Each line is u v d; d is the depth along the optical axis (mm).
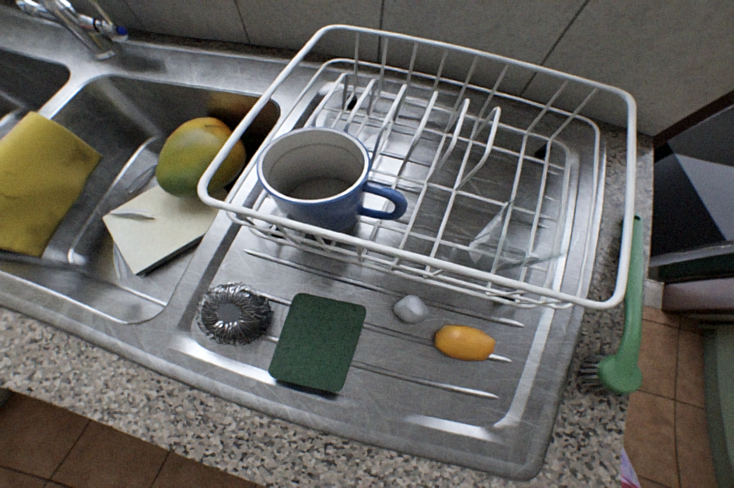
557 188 372
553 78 366
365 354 308
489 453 268
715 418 1026
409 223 328
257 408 281
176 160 431
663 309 1174
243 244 346
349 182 329
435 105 406
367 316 321
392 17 348
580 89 368
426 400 293
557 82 370
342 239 216
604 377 264
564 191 342
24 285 319
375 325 317
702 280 1067
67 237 500
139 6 423
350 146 260
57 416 1031
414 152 386
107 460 986
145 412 279
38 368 291
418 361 306
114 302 382
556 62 342
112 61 444
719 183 537
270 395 288
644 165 383
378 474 264
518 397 290
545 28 307
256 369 301
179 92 443
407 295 326
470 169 379
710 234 517
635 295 293
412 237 349
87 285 416
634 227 335
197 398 286
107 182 544
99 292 403
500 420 285
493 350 294
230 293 295
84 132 462
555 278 332
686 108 344
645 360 1116
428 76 333
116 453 993
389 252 213
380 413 284
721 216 512
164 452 998
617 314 316
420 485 261
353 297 328
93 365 294
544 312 321
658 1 260
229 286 298
